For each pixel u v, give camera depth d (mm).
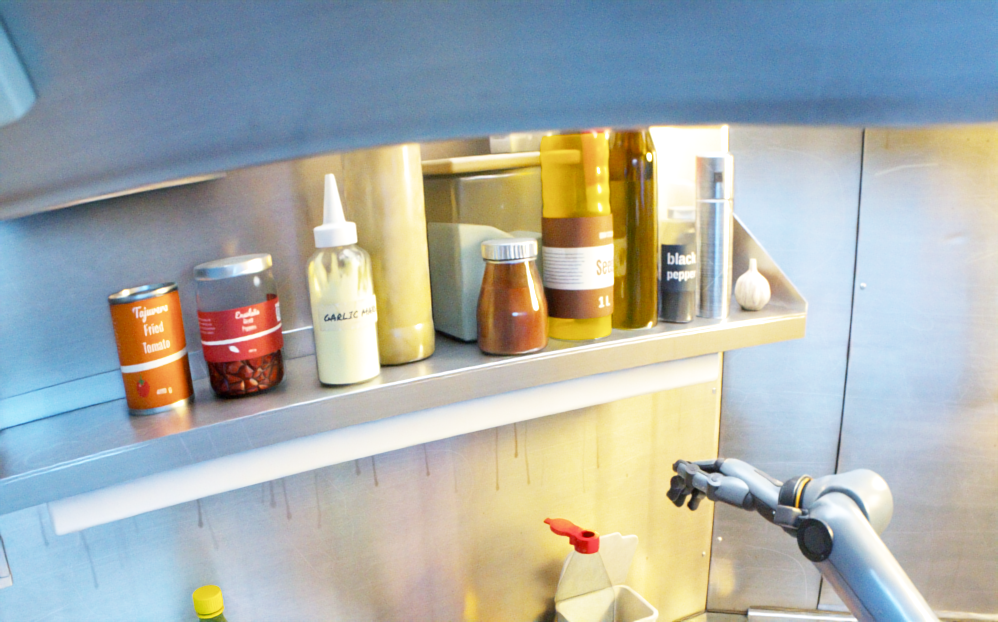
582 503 1175
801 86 295
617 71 314
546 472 1134
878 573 724
